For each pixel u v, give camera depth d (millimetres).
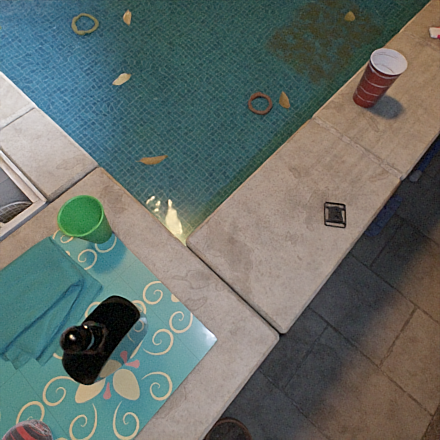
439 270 1536
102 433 480
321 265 606
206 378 519
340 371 1335
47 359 517
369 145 731
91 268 586
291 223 641
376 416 1270
